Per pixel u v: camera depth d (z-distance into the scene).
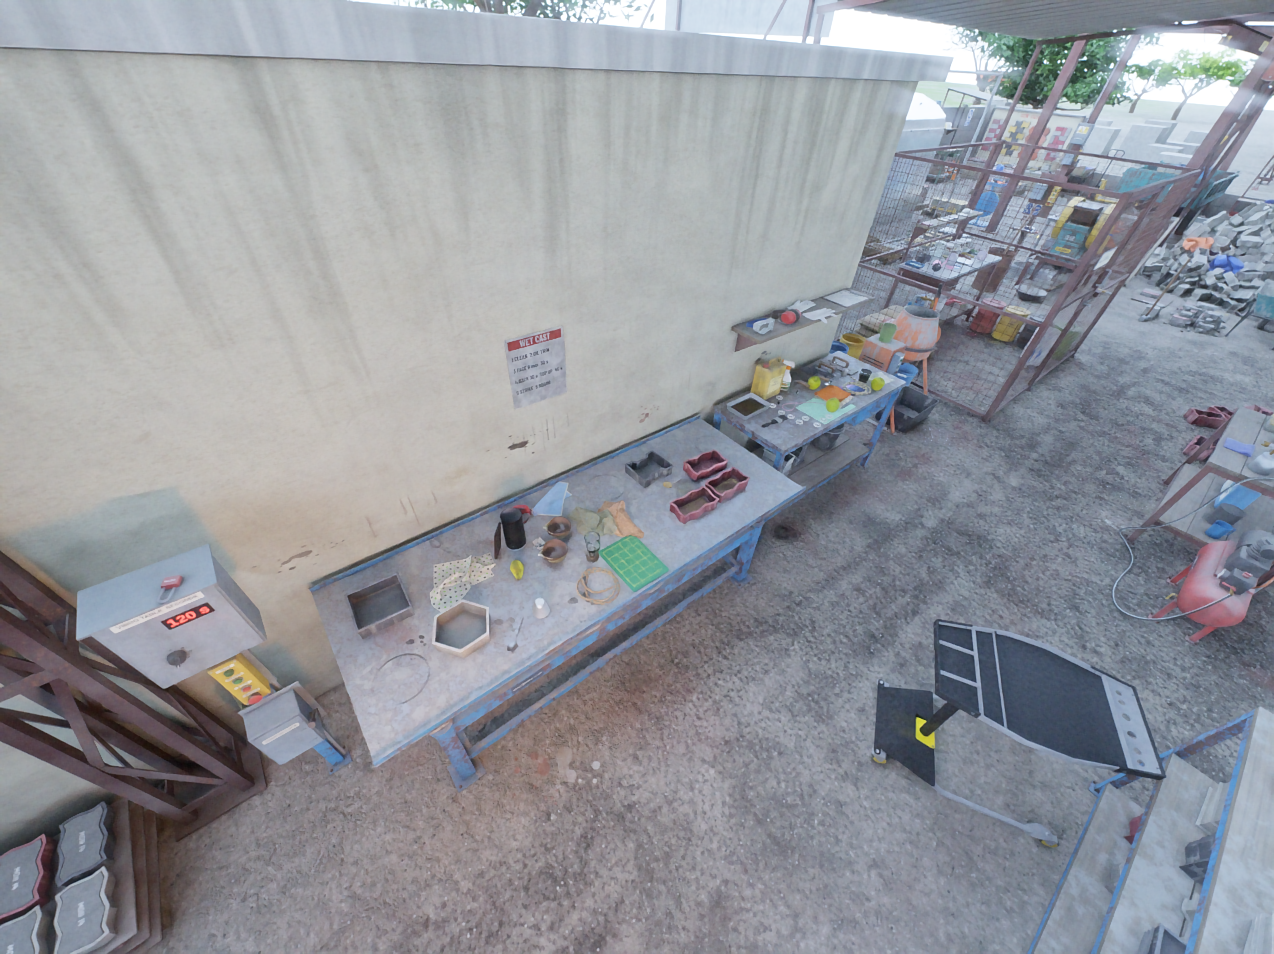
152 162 1.232
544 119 1.747
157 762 2.126
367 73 1.391
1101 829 2.223
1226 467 3.217
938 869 2.179
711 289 2.780
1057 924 1.967
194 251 1.369
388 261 1.684
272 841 2.132
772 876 2.130
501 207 1.820
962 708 1.987
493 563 2.313
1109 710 2.017
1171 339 6.817
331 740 2.265
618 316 2.460
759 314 3.199
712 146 2.256
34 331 1.264
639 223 2.237
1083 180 14.001
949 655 2.168
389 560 2.304
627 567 2.342
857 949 1.969
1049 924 1.966
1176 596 3.235
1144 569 3.581
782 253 3.003
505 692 2.132
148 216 1.278
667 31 1.828
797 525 3.735
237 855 2.090
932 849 2.234
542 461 2.686
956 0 3.466
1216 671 2.988
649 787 2.362
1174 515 3.667
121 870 1.861
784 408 3.384
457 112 1.574
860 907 2.068
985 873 2.177
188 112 1.225
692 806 2.312
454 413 2.174
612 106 1.872
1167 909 1.703
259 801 2.238
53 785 1.957
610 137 1.933
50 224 1.185
